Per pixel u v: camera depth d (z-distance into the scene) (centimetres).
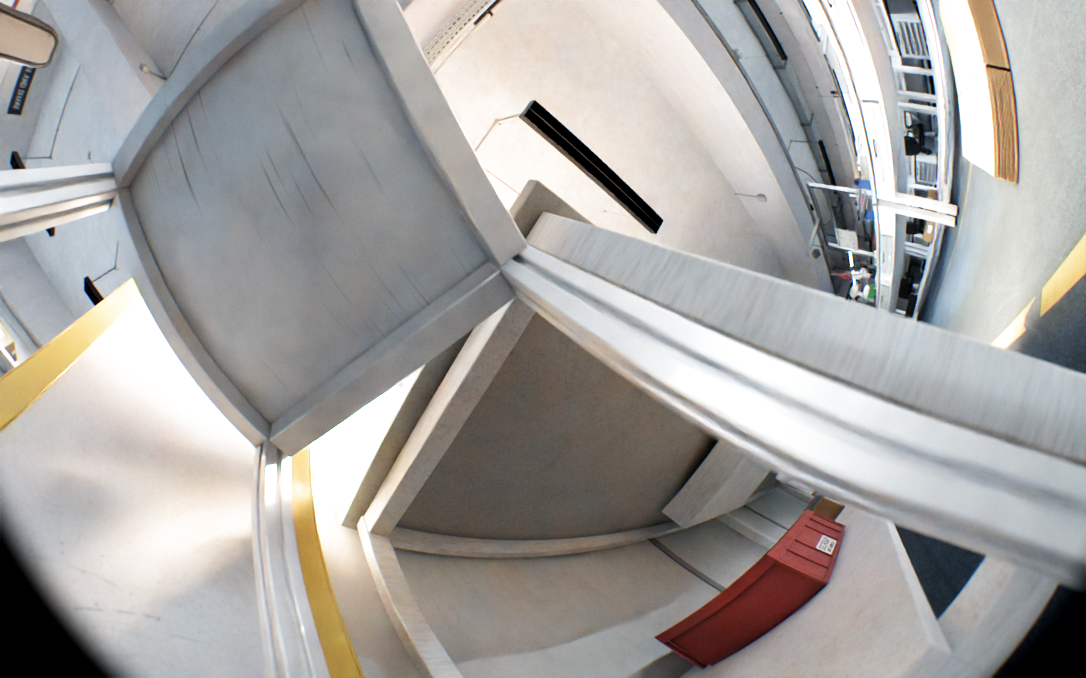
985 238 42.8
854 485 6.8
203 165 21.2
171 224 18.9
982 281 40.2
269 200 26.8
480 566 50.8
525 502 59.2
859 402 9.7
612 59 321.6
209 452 17.8
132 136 10.8
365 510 41.5
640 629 35.1
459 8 175.9
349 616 14.4
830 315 17.0
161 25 78.0
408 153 33.9
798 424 11.0
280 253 28.1
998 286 24.8
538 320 53.4
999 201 29.3
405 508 40.6
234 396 23.1
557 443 59.9
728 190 438.4
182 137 18.5
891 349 12.3
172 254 19.2
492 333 44.5
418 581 35.6
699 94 320.3
